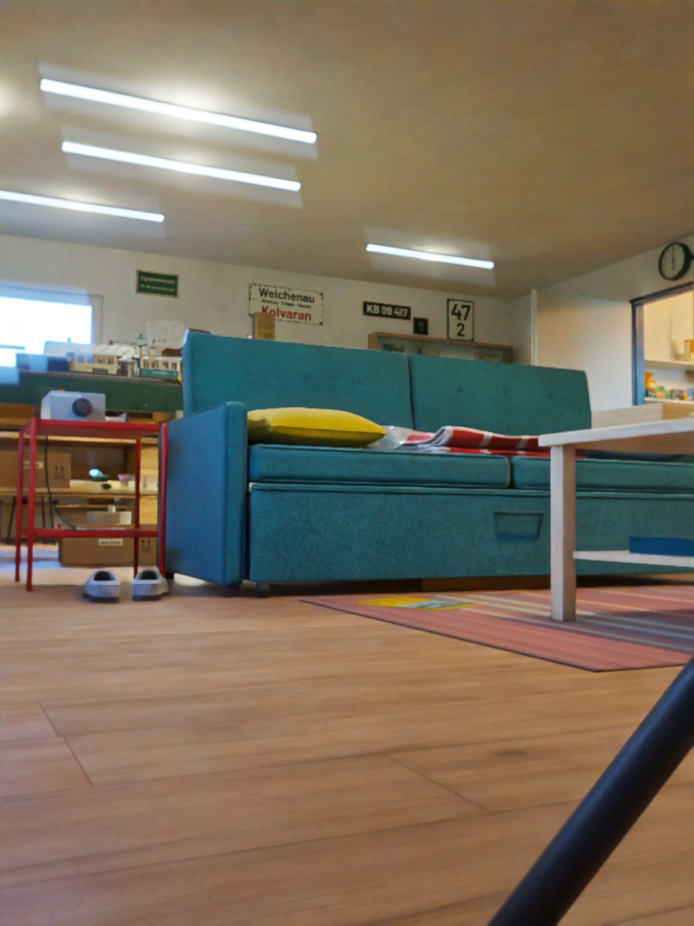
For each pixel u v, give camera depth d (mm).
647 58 4250
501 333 8946
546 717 1062
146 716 1045
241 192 6071
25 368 4351
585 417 3927
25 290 7127
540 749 915
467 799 753
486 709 1103
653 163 5503
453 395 3662
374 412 3491
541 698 1174
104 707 1092
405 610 2222
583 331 7185
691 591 2907
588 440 1932
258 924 517
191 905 541
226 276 7779
